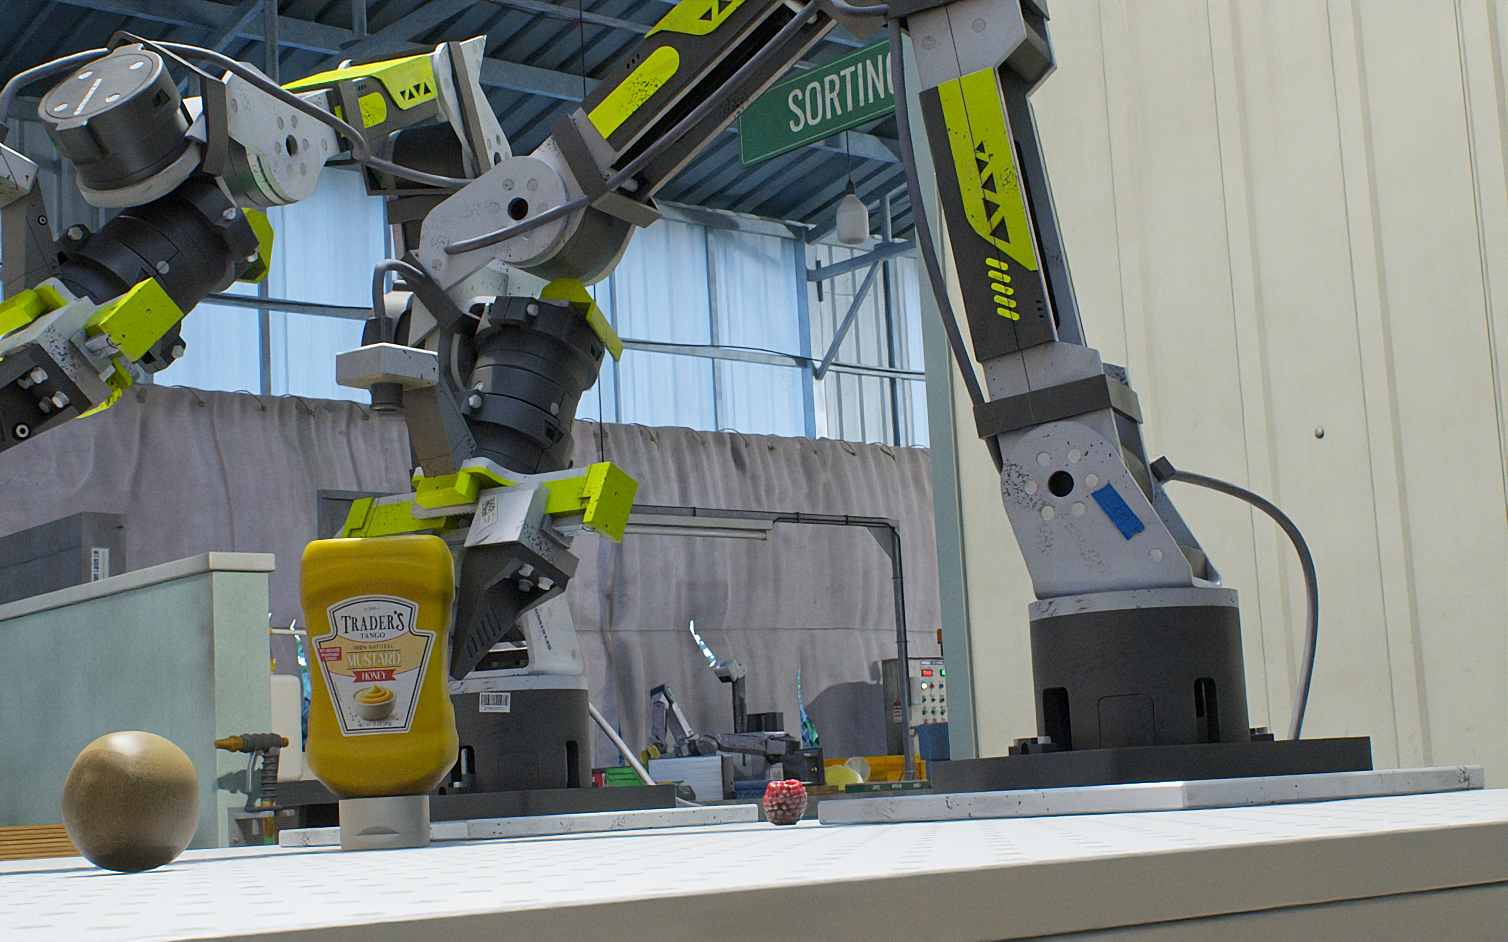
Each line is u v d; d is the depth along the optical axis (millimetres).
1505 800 711
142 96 1034
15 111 10748
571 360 1144
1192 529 3094
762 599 13124
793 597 13316
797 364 13796
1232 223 3059
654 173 1177
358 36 9357
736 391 13518
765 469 13333
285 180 1133
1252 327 3025
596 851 693
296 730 4669
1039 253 1094
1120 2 3234
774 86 7370
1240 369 3037
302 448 11389
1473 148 2791
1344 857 430
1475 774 1000
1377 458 2866
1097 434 1008
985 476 3396
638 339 13024
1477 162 2778
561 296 1153
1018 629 3330
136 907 393
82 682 4796
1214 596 992
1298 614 2954
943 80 1061
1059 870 379
